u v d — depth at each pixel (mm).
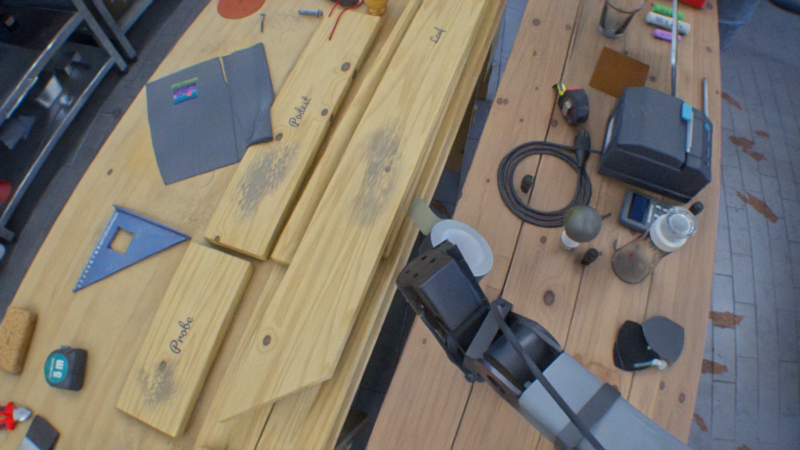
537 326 397
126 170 854
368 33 937
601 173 840
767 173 1720
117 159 865
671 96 771
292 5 1020
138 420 668
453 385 712
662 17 992
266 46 969
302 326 644
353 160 750
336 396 657
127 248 777
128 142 881
